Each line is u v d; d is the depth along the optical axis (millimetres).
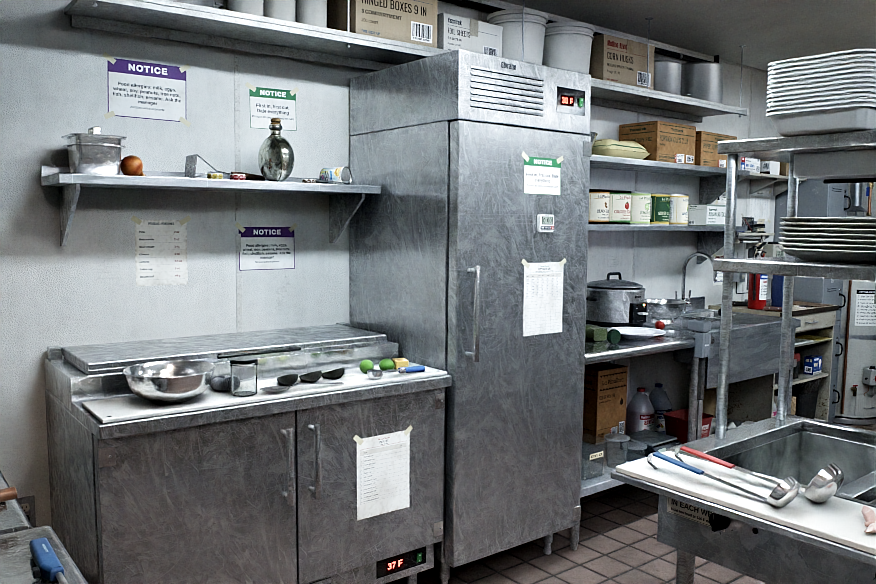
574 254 3050
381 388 2522
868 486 1507
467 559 2820
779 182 5338
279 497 2361
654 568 3131
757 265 1735
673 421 4119
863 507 1351
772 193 5375
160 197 2754
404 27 3039
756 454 1888
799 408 5007
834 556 1442
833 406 5405
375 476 2579
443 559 2835
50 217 2531
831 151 1683
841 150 1656
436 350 2799
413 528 2699
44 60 2480
